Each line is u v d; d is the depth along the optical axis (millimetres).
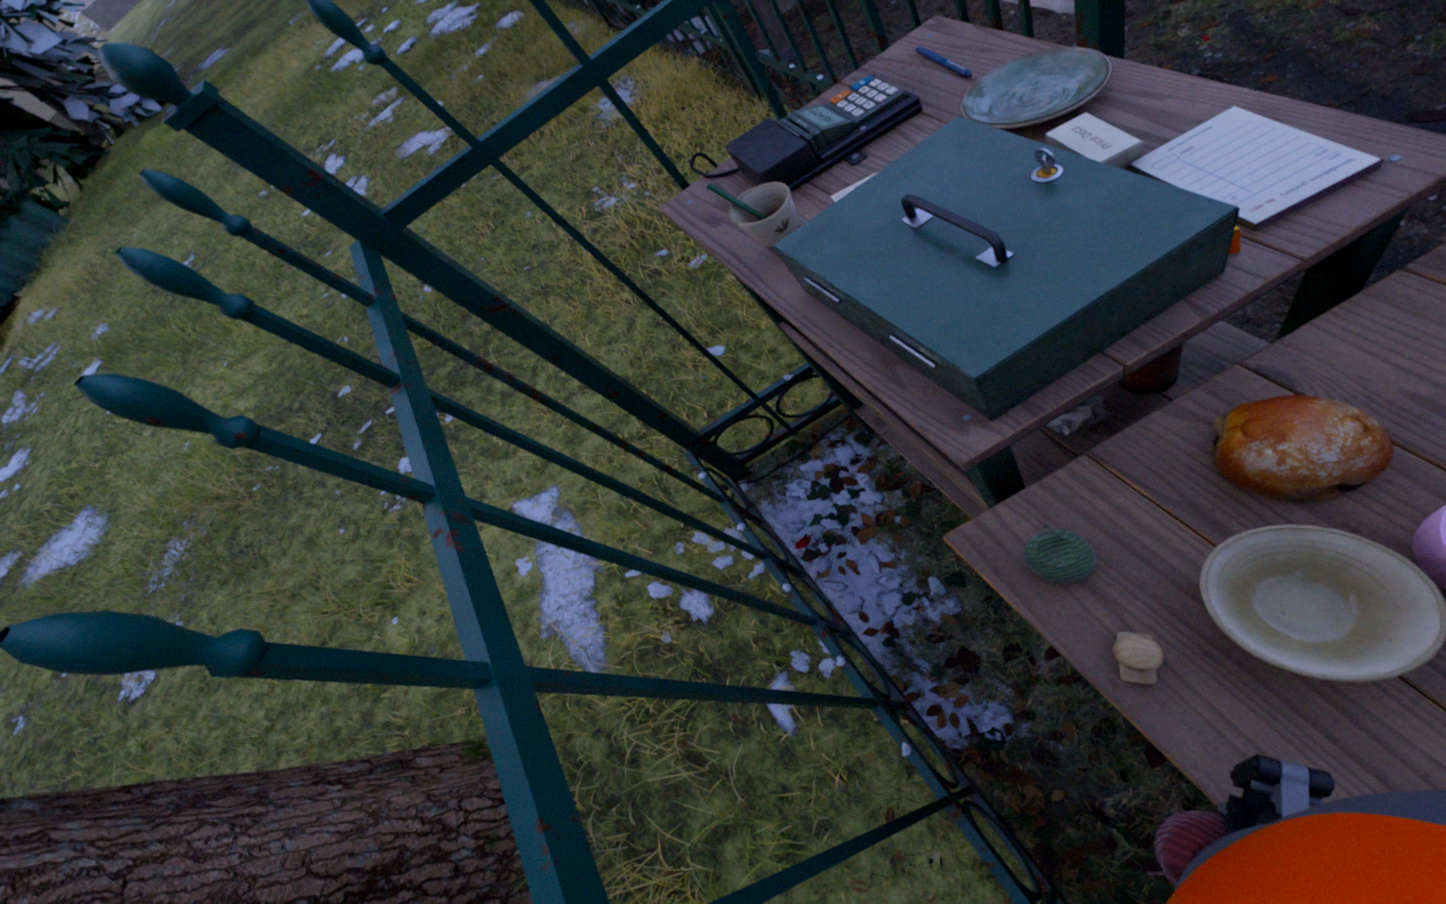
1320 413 470
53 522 3488
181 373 3943
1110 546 539
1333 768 419
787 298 763
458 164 872
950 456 578
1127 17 2021
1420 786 399
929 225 603
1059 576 511
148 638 264
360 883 1172
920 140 802
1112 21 1070
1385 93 1531
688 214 935
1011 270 539
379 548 2281
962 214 593
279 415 3117
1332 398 523
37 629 241
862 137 828
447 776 1472
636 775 1476
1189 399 570
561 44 3879
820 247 651
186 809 1108
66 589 3164
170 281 484
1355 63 1604
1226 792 435
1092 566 511
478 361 881
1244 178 579
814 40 1929
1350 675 397
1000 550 575
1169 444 559
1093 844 1085
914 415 613
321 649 330
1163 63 1862
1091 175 552
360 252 849
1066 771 1151
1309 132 584
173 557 2871
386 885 1204
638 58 3322
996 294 533
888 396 635
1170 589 506
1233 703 456
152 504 3041
